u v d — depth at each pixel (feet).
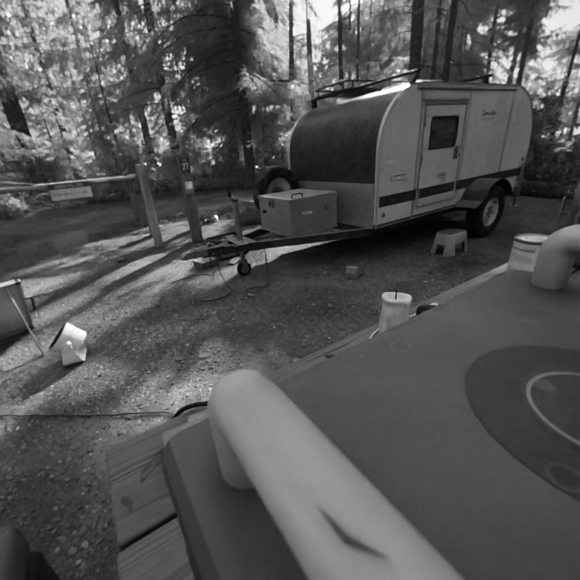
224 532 0.335
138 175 13.496
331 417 0.466
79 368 6.405
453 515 0.333
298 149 12.031
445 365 0.554
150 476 1.201
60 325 8.265
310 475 0.218
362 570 0.170
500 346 0.591
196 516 0.357
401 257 11.085
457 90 9.928
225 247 9.665
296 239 9.912
